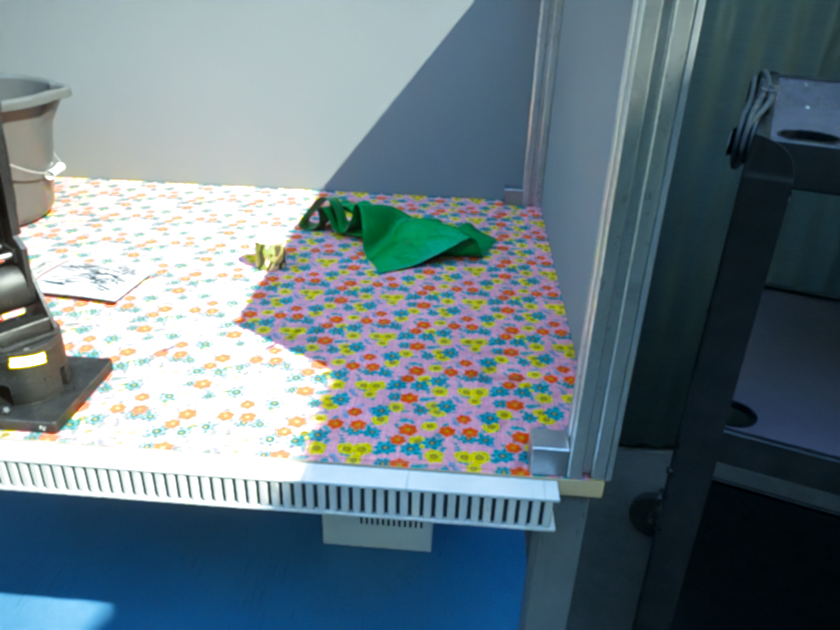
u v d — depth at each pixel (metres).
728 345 0.895
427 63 1.475
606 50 0.898
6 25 1.506
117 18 1.482
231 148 1.590
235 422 0.829
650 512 1.691
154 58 1.513
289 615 1.198
